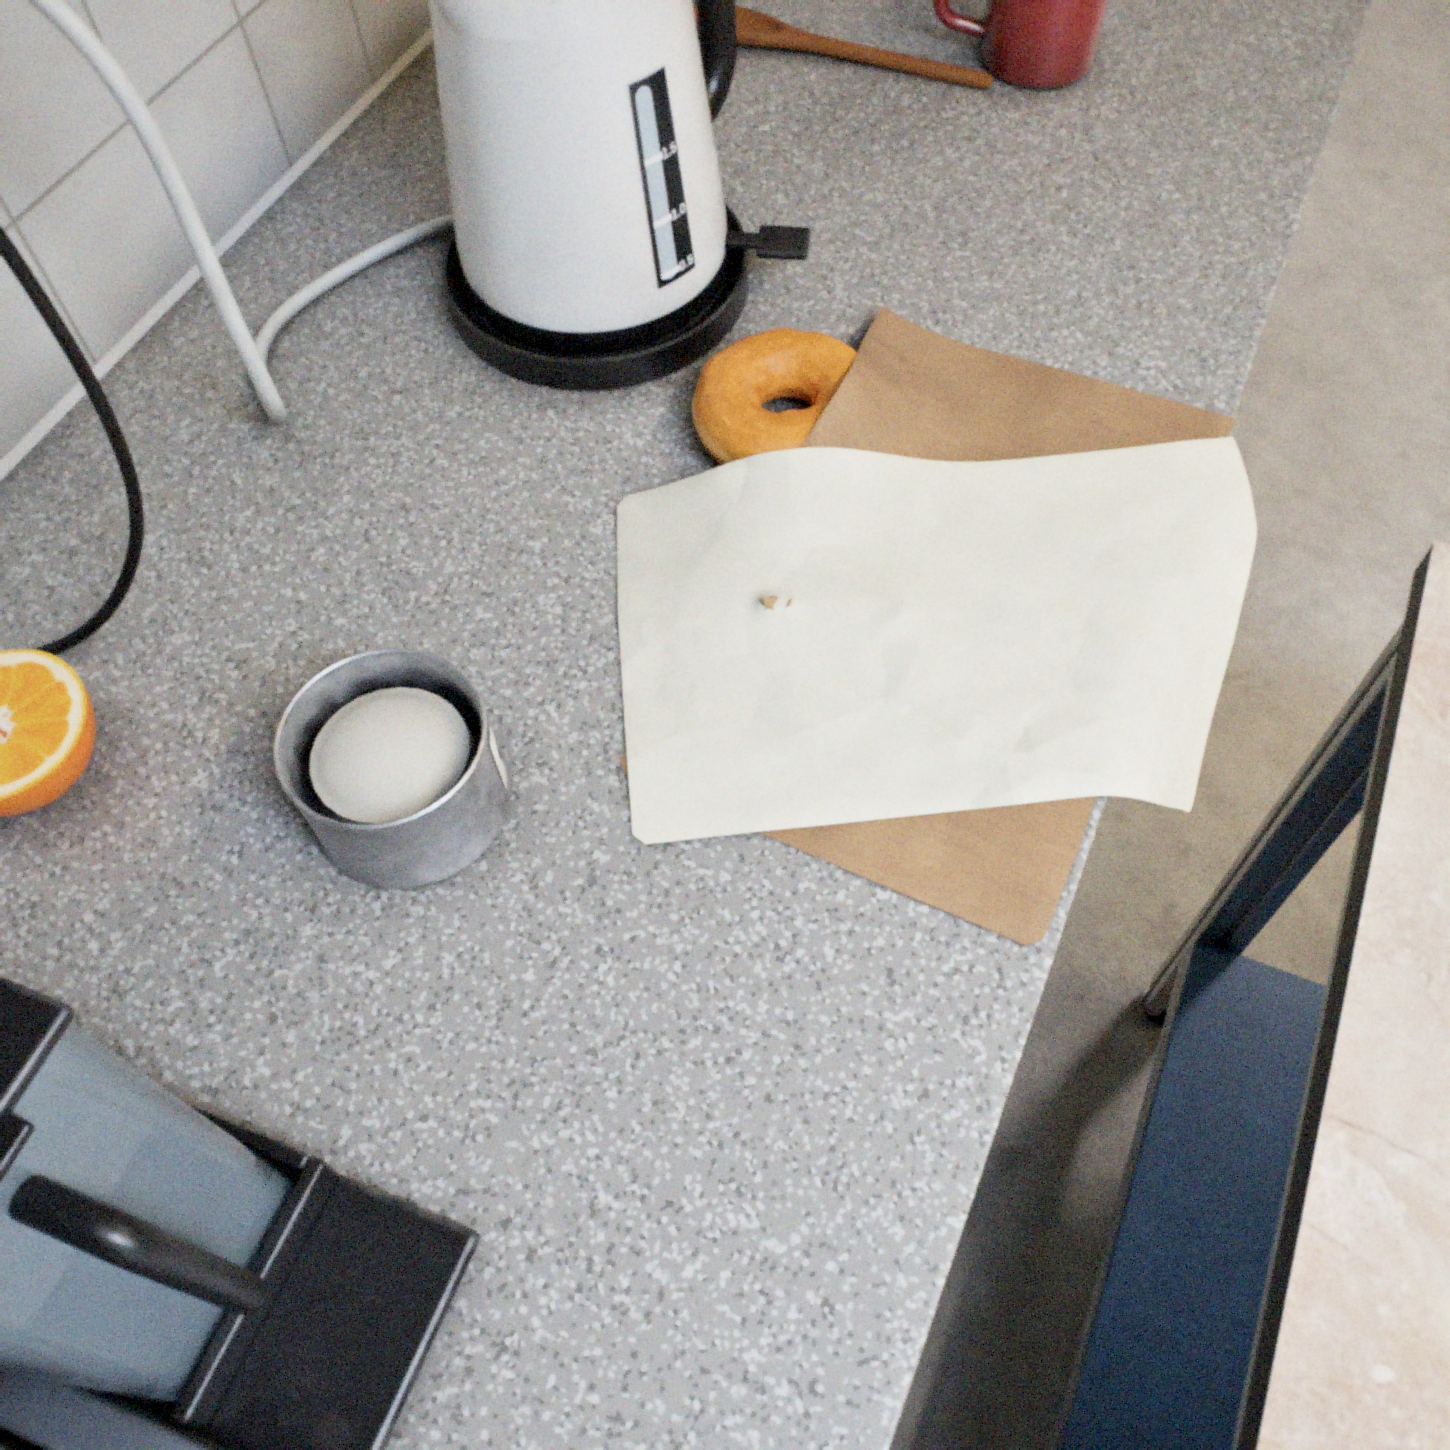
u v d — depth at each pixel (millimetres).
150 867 577
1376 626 1744
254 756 606
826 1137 507
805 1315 473
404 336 757
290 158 834
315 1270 472
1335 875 1552
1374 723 916
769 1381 462
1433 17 2505
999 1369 1278
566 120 614
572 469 699
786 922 556
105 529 683
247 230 813
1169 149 834
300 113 828
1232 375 725
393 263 792
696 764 596
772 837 577
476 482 695
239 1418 447
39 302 493
